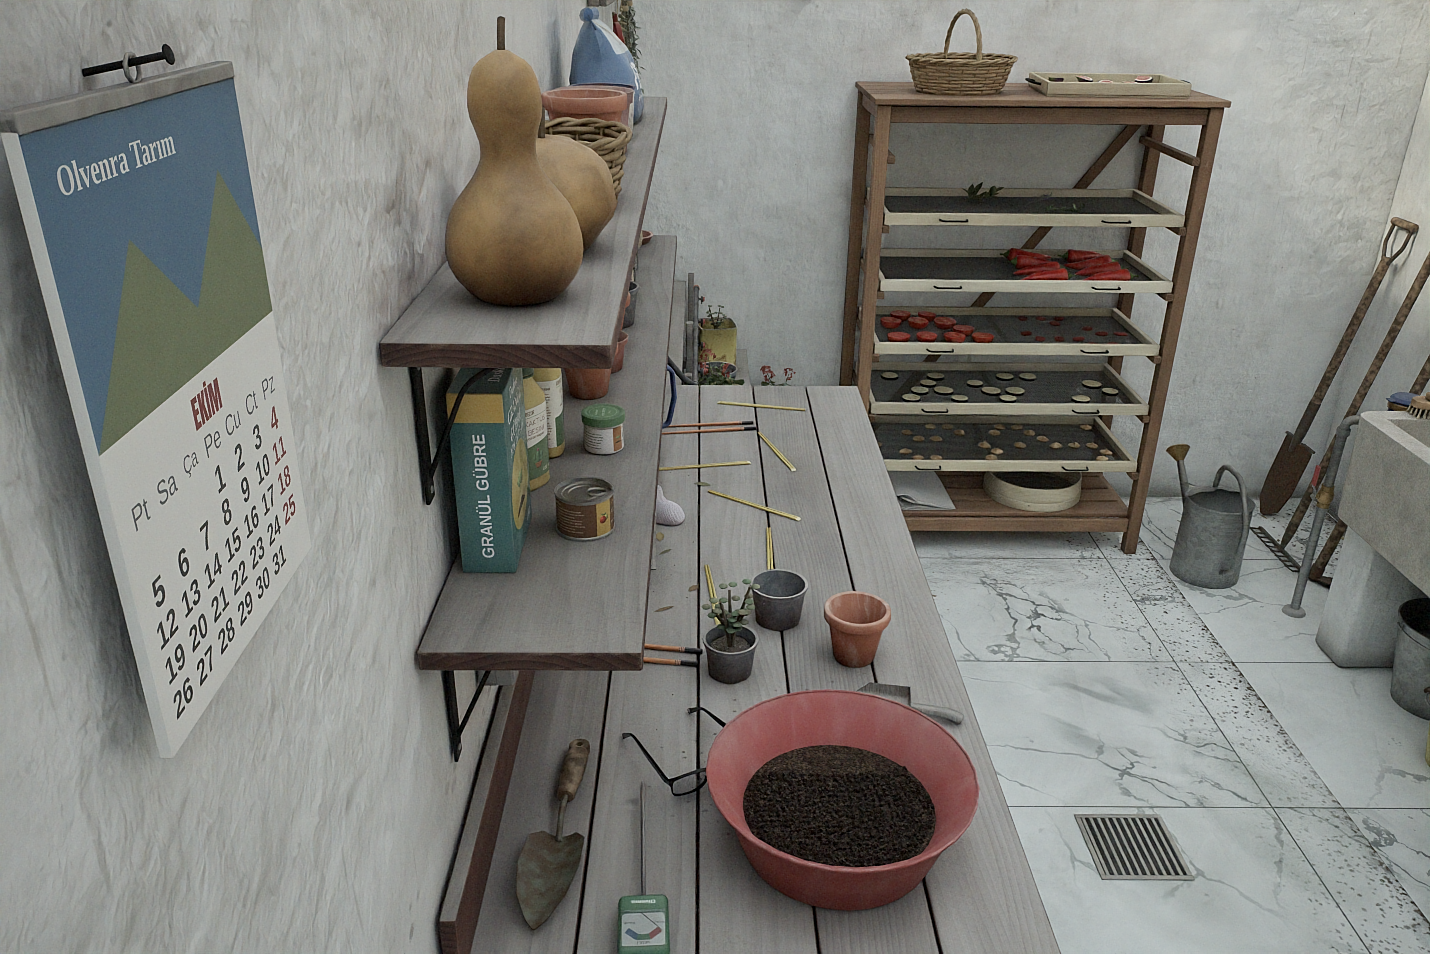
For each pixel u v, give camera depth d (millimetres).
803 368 3952
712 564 1956
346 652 844
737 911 1253
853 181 3635
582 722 1554
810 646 1730
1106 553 3791
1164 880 2459
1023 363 3920
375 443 915
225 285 567
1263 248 3791
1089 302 3864
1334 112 3607
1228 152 3654
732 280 3811
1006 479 3953
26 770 444
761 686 1635
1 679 427
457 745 1201
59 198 421
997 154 3645
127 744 522
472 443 1105
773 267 3794
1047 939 1224
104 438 453
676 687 1630
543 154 1109
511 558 1162
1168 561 3747
